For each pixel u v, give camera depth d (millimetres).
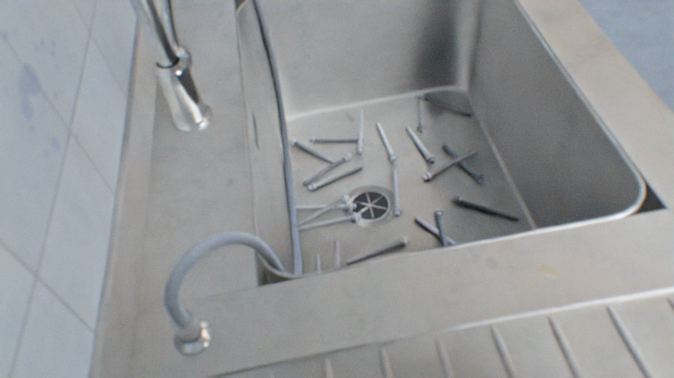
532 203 846
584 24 746
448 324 495
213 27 845
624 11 2211
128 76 679
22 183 400
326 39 963
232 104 725
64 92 496
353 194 928
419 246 848
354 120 1046
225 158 662
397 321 502
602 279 508
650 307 493
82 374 431
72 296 437
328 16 933
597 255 524
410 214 889
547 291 506
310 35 953
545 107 753
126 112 642
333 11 928
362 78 1033
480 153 957
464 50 1005
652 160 589
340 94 1052
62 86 495
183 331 483
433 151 972
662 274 506
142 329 527
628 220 545
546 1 789
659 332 478
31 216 402
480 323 496
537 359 473
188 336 491
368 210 903
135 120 645
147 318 534
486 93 963
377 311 511
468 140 979
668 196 558
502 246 541
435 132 1001
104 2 654
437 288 519
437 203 897
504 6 836
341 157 988
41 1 494
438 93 1068
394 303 514
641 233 535
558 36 737
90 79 560
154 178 653
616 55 699
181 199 627
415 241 855
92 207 502
